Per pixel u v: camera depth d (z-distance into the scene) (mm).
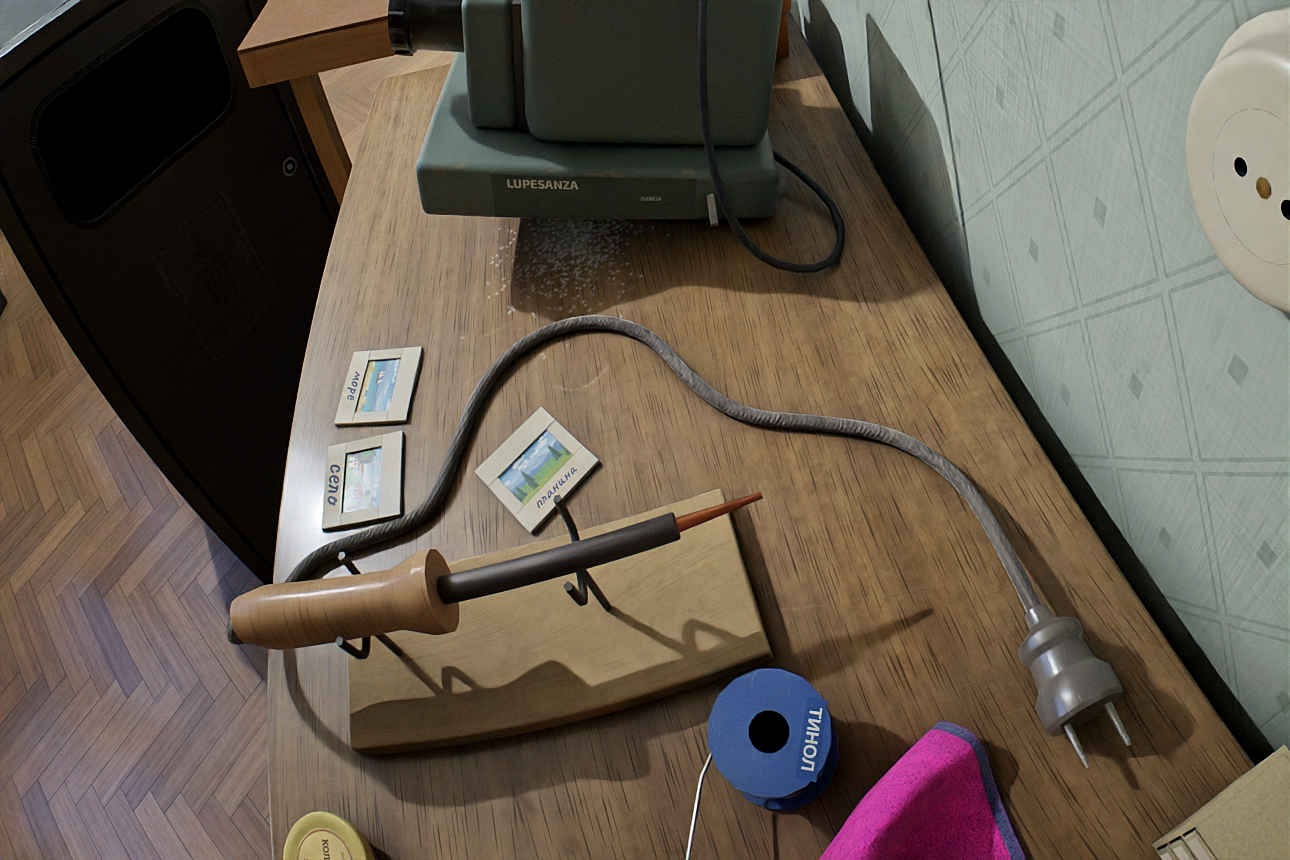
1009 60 361
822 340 400
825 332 405
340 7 587
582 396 348
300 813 130
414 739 175
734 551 280
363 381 320
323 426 291
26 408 627
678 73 425
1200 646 276
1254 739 244
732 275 435
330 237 762
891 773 204
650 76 419
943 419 362
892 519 313
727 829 188
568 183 404
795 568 287
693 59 426
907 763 208
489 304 388
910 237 474
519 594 243
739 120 455
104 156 602
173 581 580
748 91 449
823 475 329
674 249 447
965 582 288
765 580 281
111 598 485
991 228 413
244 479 580
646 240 451
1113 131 290
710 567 272
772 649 255
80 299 390
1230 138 200
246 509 573
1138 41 267
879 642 262
